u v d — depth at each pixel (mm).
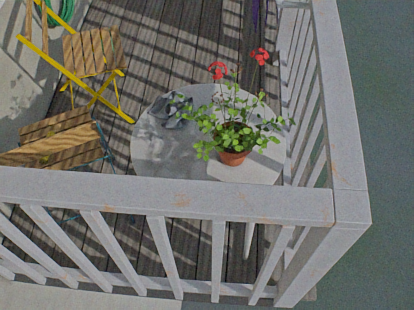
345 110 1090
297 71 1985
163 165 1377
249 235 1648
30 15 1790
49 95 2450
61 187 971
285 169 2019
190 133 1448
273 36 2770
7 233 1194
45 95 2397
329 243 1037
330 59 1197
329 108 1094
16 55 2008
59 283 1995
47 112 2453
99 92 2096
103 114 2413
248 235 1649
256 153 1399
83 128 1397
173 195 957
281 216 924
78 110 1859
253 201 946
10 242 1976
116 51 2068
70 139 1415
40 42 2264
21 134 1790
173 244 1970
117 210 960
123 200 951
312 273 1287
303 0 1979
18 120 2093
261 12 2915
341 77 1157
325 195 951
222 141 1220
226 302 1999
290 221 930
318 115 1482
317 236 1080
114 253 1251
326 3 1347
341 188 962
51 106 2455
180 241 1978
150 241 1979
